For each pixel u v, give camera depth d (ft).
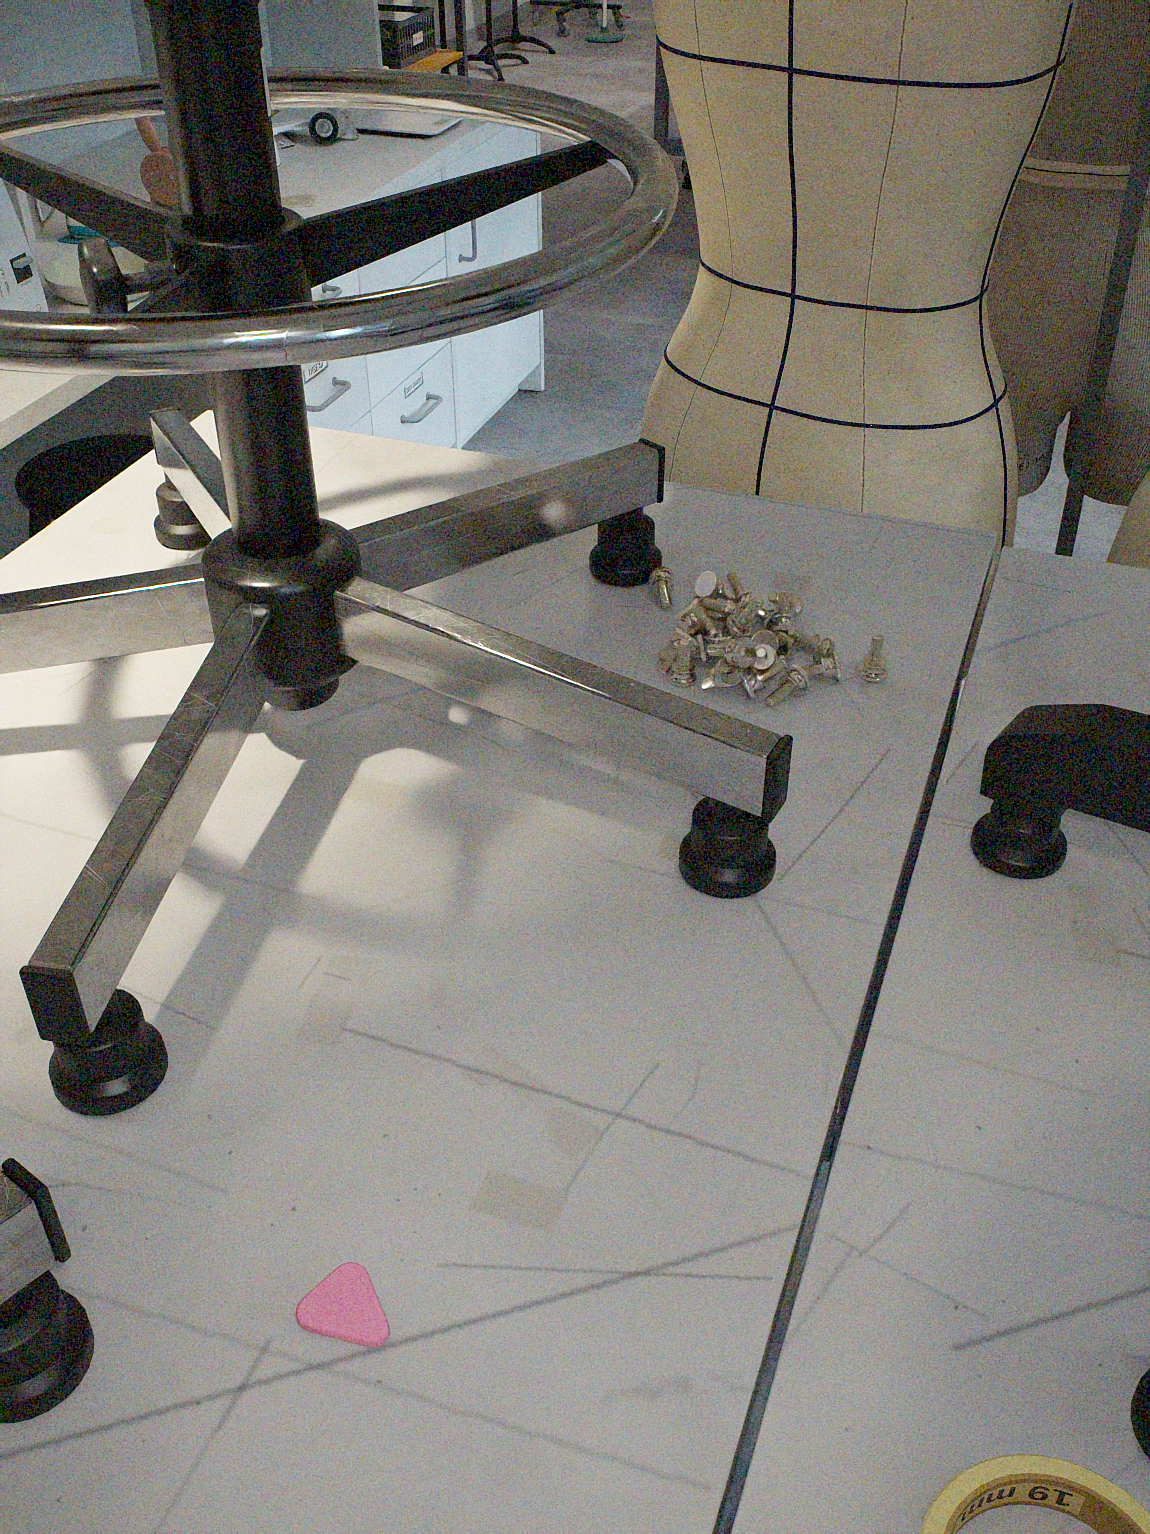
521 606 3.435
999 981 2.450
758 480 4.064
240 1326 1.952
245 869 2.693
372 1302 1.956
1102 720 2.466
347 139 10.116
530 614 3.406
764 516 3.786
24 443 9.112
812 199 3.703
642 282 14.914
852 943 2.525
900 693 3.134
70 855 2.729
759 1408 5.301
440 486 3.939
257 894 2.638
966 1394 1.868
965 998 2.419
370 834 2.771
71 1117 2.236
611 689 2.553
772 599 3.290
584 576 3.546
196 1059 2.327
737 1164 2.156
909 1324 1.947
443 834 2.769
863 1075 2.290
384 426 9.957
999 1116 2.223
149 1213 2.096
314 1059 2.325
